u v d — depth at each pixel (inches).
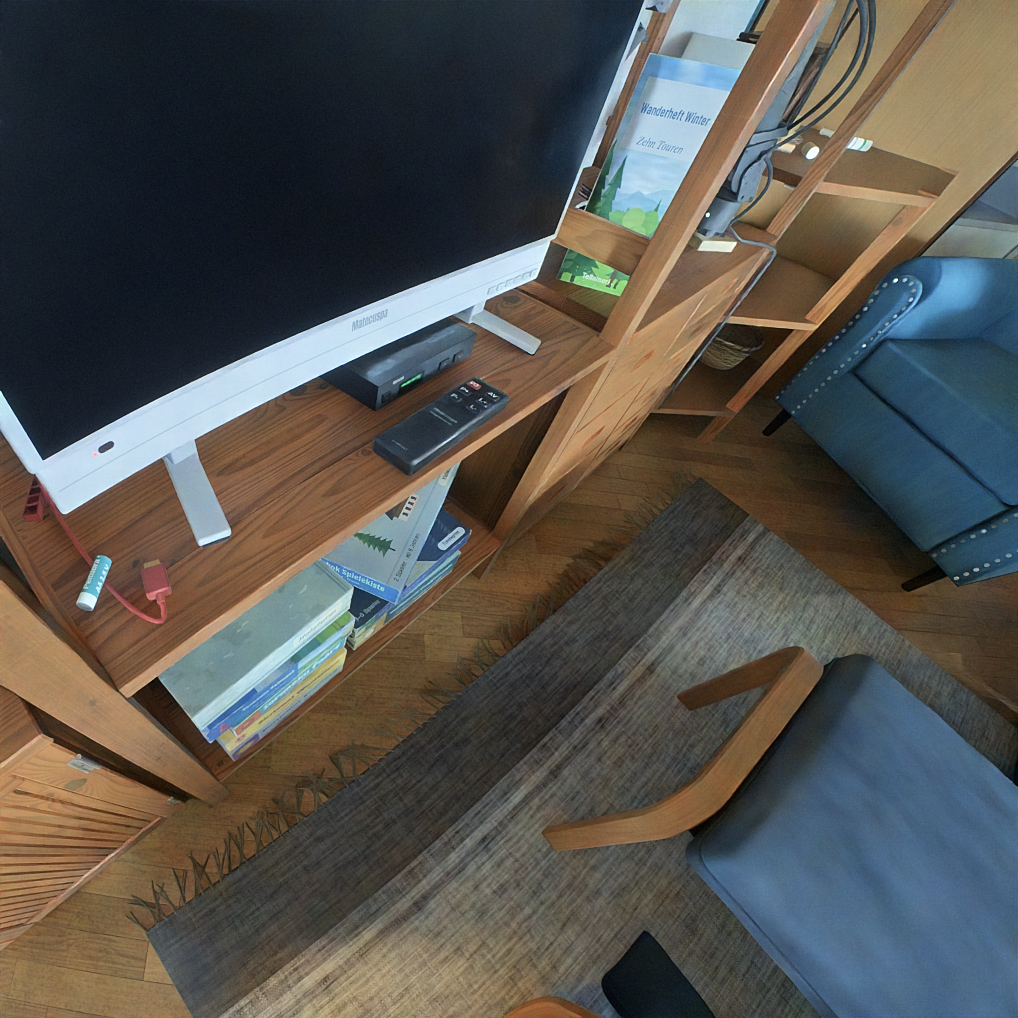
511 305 23.88
